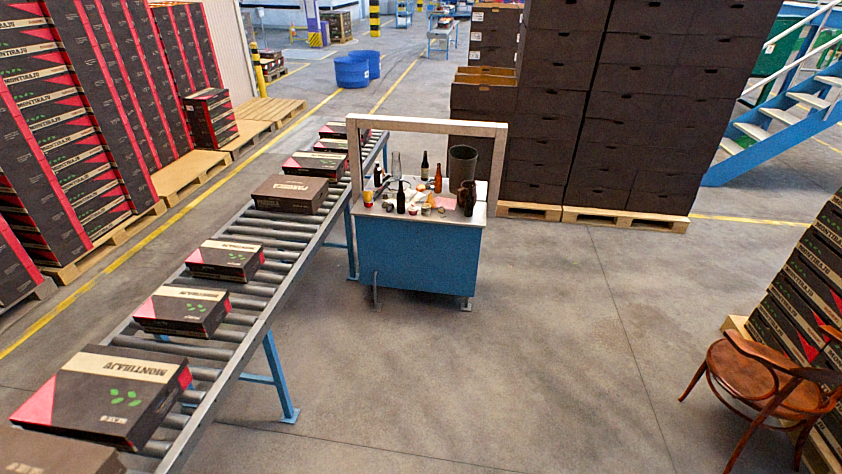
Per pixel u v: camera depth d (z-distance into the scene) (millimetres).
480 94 3587
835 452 1988
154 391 1367
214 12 6057
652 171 3740
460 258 2715
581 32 3202
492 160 2564
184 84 4861
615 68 3311
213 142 5112
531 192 4042
